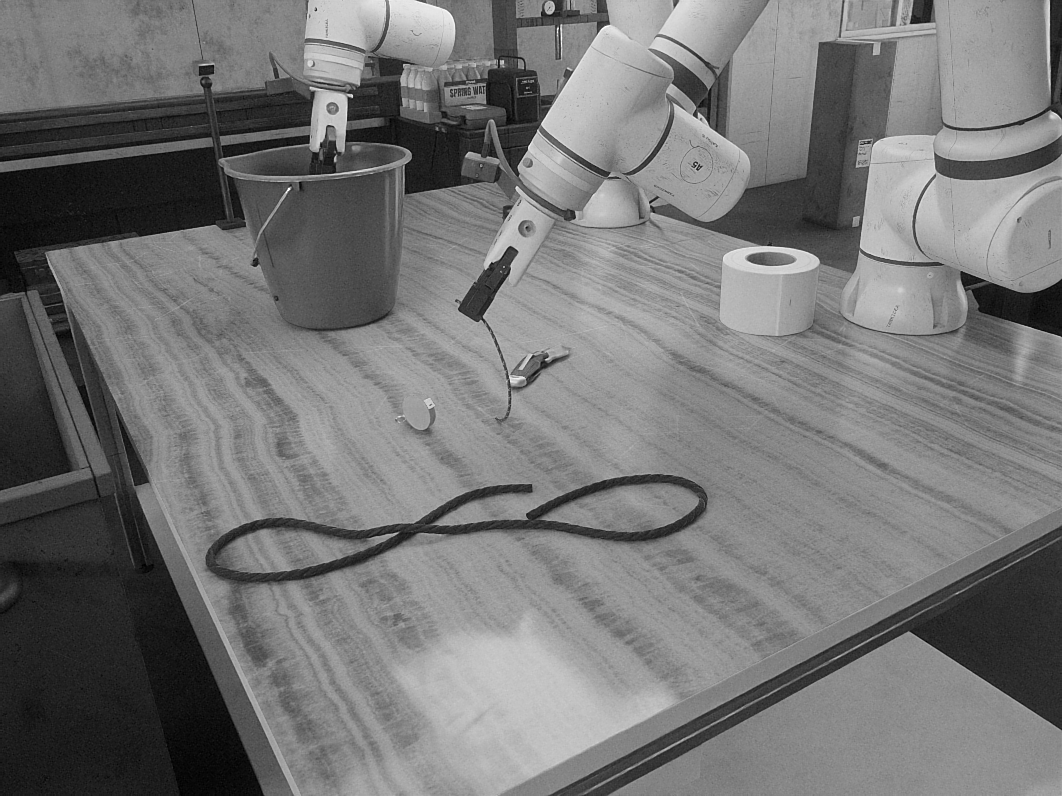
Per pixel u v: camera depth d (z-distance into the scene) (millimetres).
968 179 1230
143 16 4046
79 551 1130
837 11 6170
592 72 1015
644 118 1035
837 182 5177
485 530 997
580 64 1036
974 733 1542
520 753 712
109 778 1264
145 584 2404
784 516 1001
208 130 3465
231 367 1441
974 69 1162
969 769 1475
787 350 1424
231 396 1341
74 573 1137
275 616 875
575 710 751
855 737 1543
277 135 4527
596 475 1096
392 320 1610
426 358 1446
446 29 1577
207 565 944
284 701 772
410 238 2101
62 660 1168
